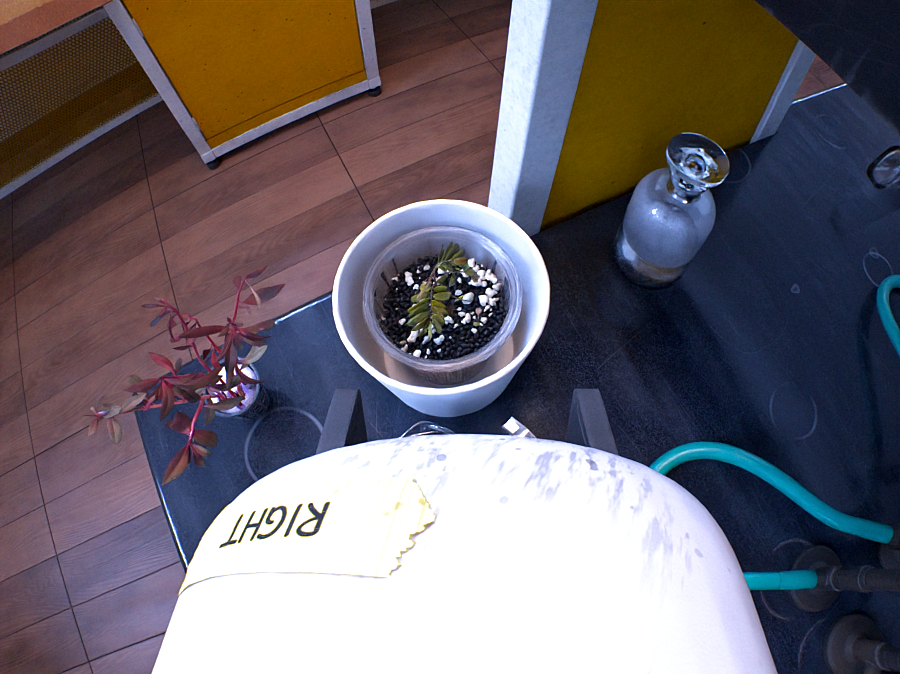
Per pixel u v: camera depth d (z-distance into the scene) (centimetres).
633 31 33.6
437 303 37.2
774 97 49.7
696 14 34.0
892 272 49.8
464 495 5.3
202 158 153.6
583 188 50.7
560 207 52.0
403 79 169.9
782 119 57.8
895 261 50.3
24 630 112.9
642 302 49.8
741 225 52.4
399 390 36.6
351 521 5.1
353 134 162.0
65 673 109.0
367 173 156.1
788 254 51.0
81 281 149.6
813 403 45.4
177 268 148.5
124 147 168.8
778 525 41.8
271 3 114.1
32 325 145.4
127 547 121.1
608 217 53.2
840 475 42.8
